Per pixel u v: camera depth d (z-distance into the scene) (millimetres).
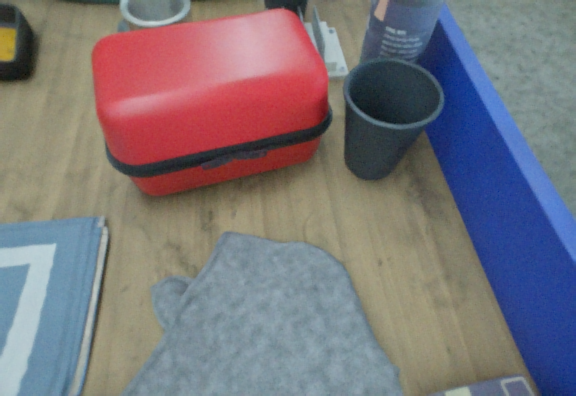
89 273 324
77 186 384
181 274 339
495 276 333
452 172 387
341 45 516
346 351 265
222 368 265
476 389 257
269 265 319
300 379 255
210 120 301
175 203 377
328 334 270
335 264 313
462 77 352
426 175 406
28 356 288
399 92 368
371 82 363
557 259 263
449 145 387
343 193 391
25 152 403
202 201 379
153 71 297
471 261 356
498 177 315
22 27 470
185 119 293
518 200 294
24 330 298
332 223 371
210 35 323
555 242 263
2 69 440
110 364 299
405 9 323
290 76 303
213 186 389
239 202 380
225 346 276
